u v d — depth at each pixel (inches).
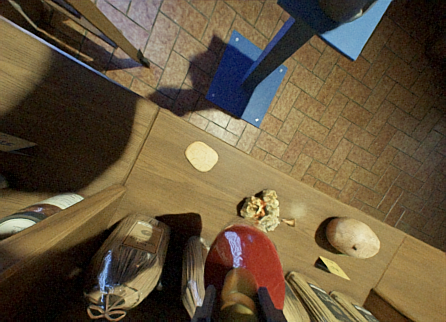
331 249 20.82
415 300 24.35
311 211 19.43
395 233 22.14
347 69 56.06
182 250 17.06
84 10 23.79
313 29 20.41
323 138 58.74
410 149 66.08
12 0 35.41
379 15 21.64
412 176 68.49
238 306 3.98
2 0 34.33
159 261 11.51
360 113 59.75
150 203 15.62
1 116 12.74
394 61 58.66
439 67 62.05
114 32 30.14
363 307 21.37
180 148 15.32
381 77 58.91
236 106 50.37
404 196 69.39
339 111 58.11
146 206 15.60
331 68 54.95
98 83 13.36
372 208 67.74
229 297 4.29
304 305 17.13
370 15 21.42
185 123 15.05
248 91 50.26
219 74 47.93
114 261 9.81
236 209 17.53
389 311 21.02
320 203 19.48
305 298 17.31
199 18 45.36
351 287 22.25
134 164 14.83
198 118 49.24
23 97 12.76
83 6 23.49
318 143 58.79
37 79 12.73
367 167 64.16
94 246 14.32
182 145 15.32
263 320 4.32
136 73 44.42
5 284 6.09
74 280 14.12
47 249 7.01
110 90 13.57
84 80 13.18
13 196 13.61
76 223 8.55
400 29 57.09
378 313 21.64
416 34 58.40
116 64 43.36
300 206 19.04
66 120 13.37
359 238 17.06
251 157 16.89
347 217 20.50
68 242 8.84
